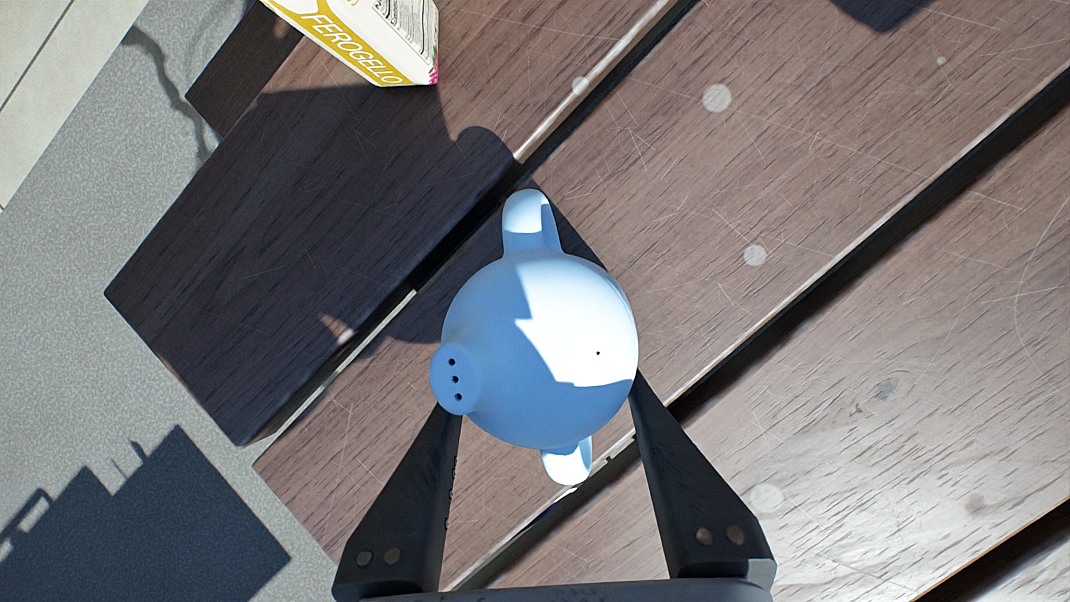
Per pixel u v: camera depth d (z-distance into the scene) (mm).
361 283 275
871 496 234
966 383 223
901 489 232
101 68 1135
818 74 224
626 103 241
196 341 298
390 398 277
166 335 302
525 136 251
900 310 226
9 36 1176
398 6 200
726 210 236
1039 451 220
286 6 172
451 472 165
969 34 212
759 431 242
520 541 293
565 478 186
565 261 162
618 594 107
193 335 298
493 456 269
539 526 289
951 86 215
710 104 234
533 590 110
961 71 214
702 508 129
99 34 1129
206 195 289
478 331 153
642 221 244
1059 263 213
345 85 267
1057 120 209
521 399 156
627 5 237
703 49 232
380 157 267
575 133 247
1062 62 207
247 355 292
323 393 285
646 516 255
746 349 264
